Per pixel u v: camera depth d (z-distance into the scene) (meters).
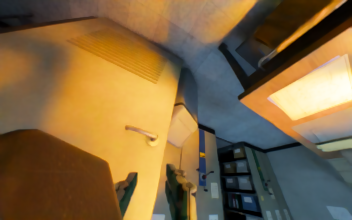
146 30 0.911
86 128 0.331
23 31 0.388
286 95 0.378
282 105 0.423
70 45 0.485
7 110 0.242
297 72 0.302
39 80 0.327
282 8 0.338
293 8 0.291
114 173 0.302
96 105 0.394
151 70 0.715
